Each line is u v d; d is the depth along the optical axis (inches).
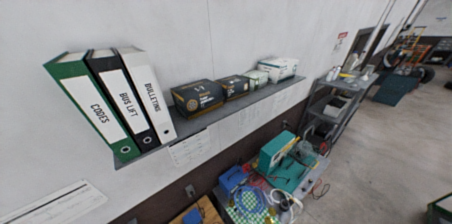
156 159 31.33
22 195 19.48
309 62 59.09
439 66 274.52
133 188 30.94
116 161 16.48
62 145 19.77
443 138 115.67
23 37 14.00
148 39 20.51
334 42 66.64
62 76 10.21
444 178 87.57
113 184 27.46
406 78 144.30
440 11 259.81
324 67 73.58
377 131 126.06
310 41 51.44
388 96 159.44
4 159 16.90
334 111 74.09
